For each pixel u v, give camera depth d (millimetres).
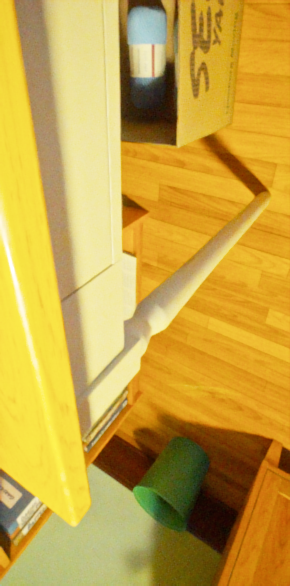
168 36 761
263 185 816
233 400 1250
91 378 335
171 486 1355
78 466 267
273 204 825
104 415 1326
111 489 1705
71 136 204
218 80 662
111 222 275
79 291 269
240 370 1157
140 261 1140
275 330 1001
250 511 1040
